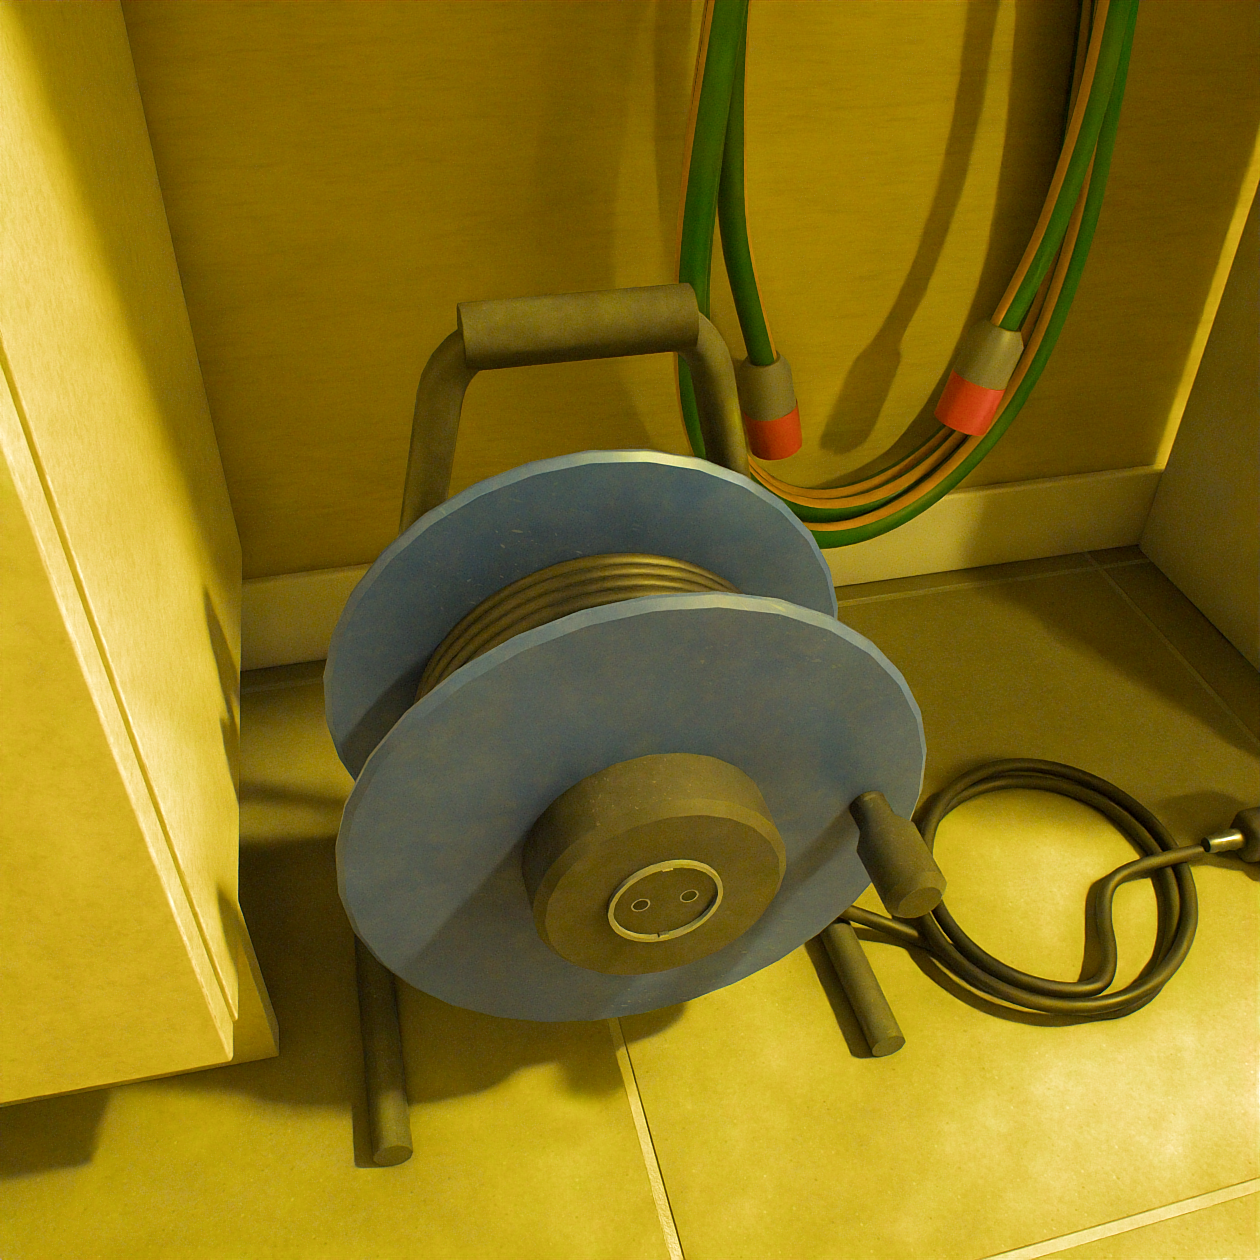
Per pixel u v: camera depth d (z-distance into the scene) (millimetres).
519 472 466
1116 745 751
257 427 696
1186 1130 548
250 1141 539
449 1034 585
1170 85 698
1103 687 794
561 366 720
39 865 371
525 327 439
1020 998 586
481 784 425
